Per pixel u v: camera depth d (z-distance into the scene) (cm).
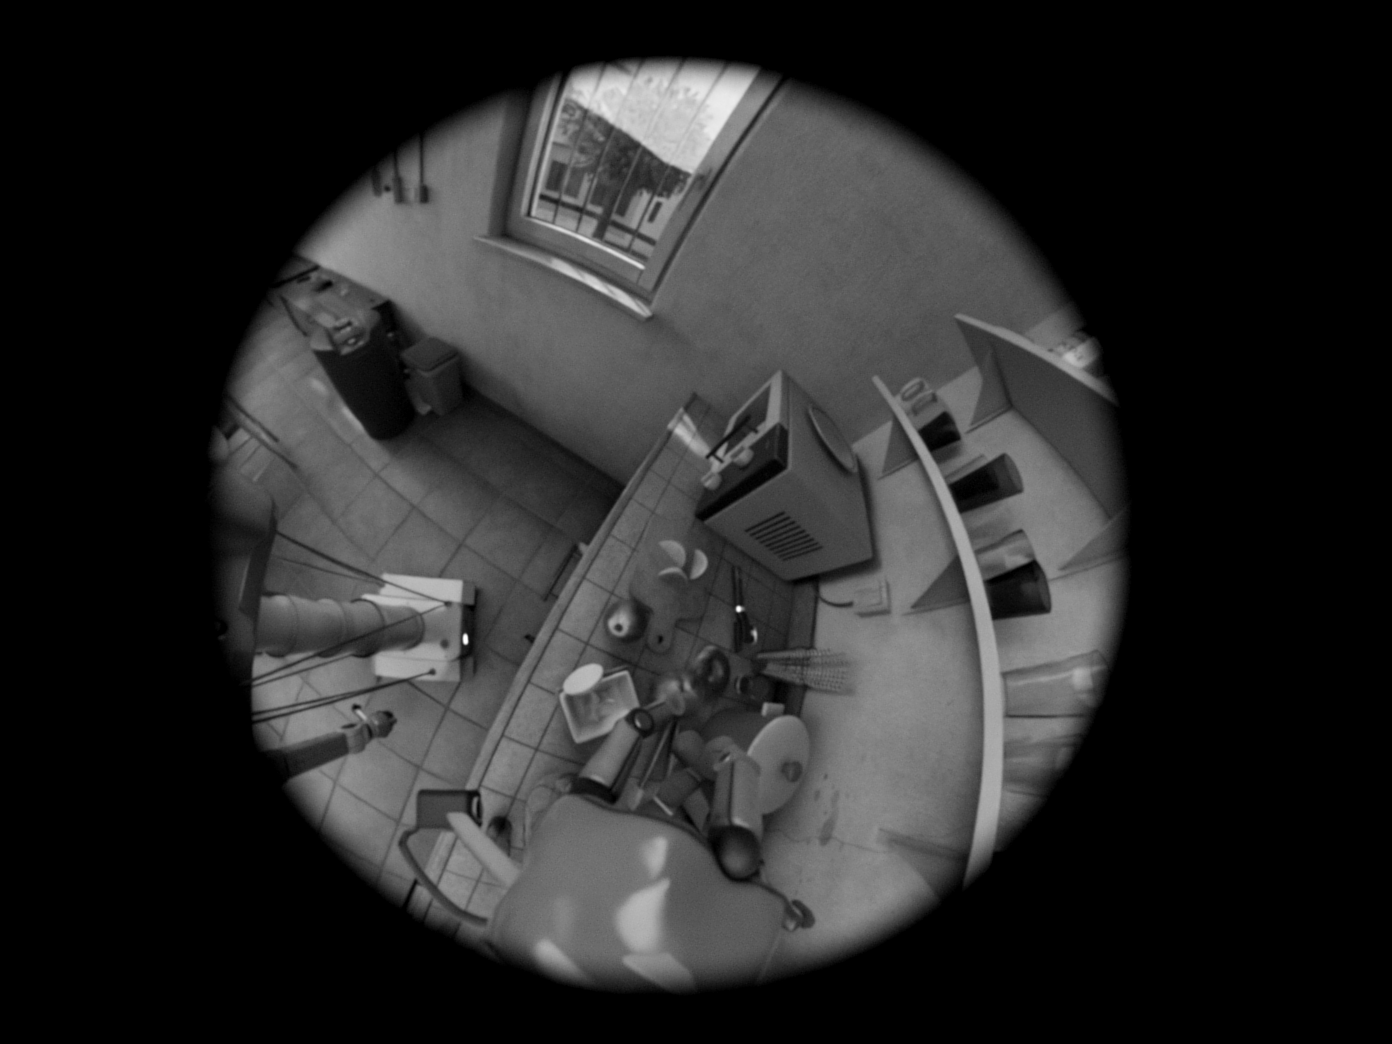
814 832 22.8
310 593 50.5
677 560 49.4
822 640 50.9
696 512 55.2
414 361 77.4
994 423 28.6
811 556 51.3
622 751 7.4
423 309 76.6
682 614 46.2
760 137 17.2
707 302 58.3
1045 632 12.0
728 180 28.3
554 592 116.5
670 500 57.0
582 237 52.6
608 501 149.4
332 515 65.8
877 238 26.9
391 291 65.6
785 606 63.1
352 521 72.1
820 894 12.9
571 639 37.0
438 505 100.0
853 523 42.9
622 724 8.9
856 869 13.2
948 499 22.9
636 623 36.3
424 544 91.1
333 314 46.9
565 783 19.7
